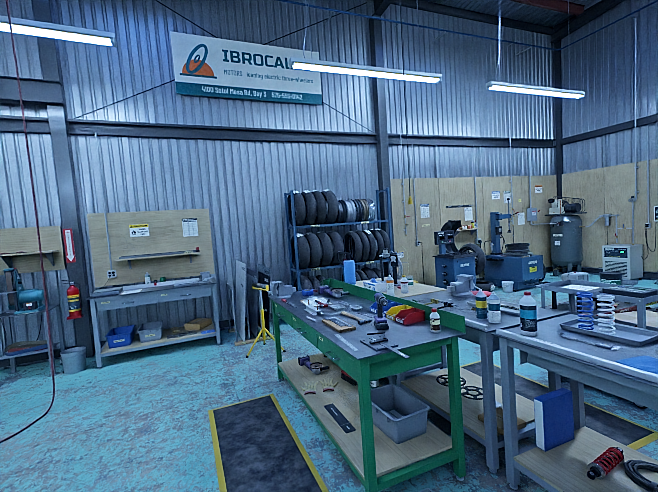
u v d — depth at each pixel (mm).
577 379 1720
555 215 8602
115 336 4487
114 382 3897
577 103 8084
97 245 4909
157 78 5202
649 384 1332
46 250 4692
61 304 4849
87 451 2660
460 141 7464
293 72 5916
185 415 3062
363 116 6552
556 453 1983
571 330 1936
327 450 2442
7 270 4180
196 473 2315
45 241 4685
